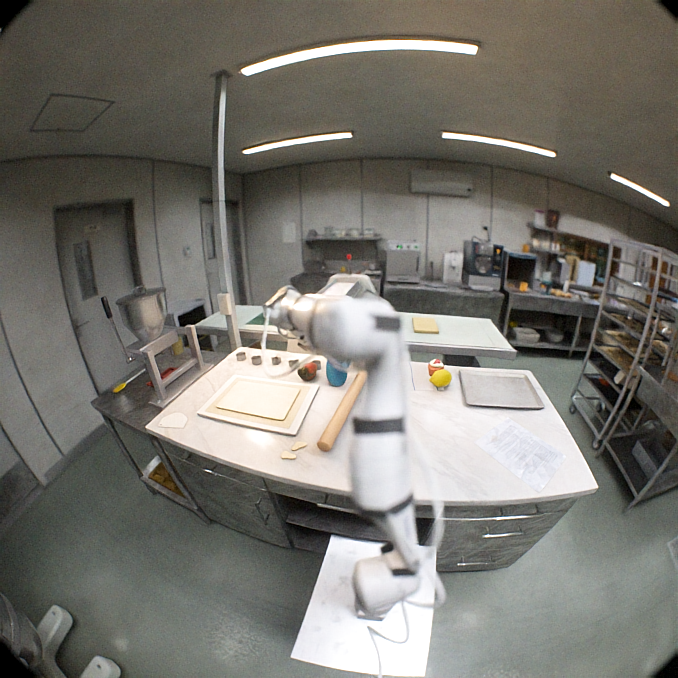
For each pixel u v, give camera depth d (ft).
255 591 2.743
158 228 7.351
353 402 3.105
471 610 2.237
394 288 10.018
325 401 3.275
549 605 1.784
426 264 11.537
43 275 3.510
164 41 1.456
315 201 11.478
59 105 1.367
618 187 5.785
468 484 1.987
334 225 11.766
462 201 10.025
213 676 1.116
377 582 0.919
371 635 1.110
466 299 9.558
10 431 2.385
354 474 1.073
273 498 2.686
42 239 3.257
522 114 3.896
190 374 4.072
